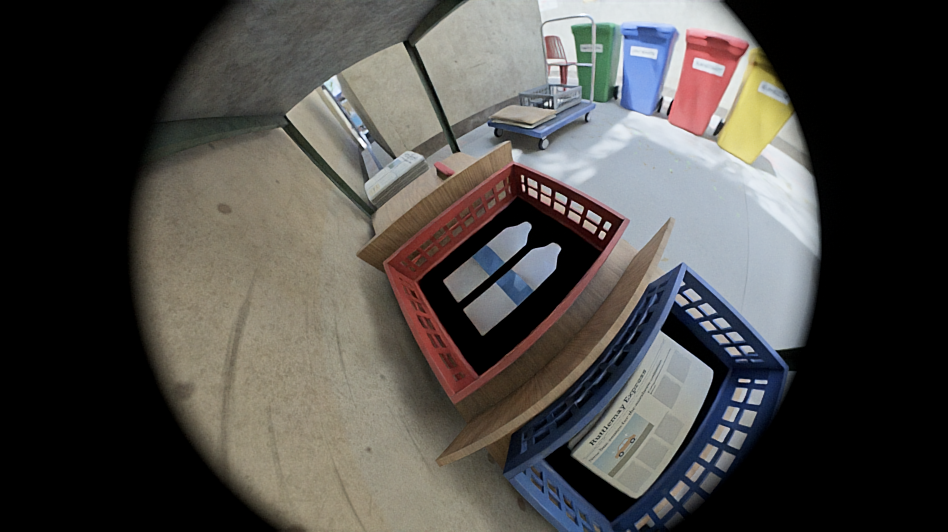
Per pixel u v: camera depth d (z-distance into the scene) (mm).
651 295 224
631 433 124
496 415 189
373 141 3023
